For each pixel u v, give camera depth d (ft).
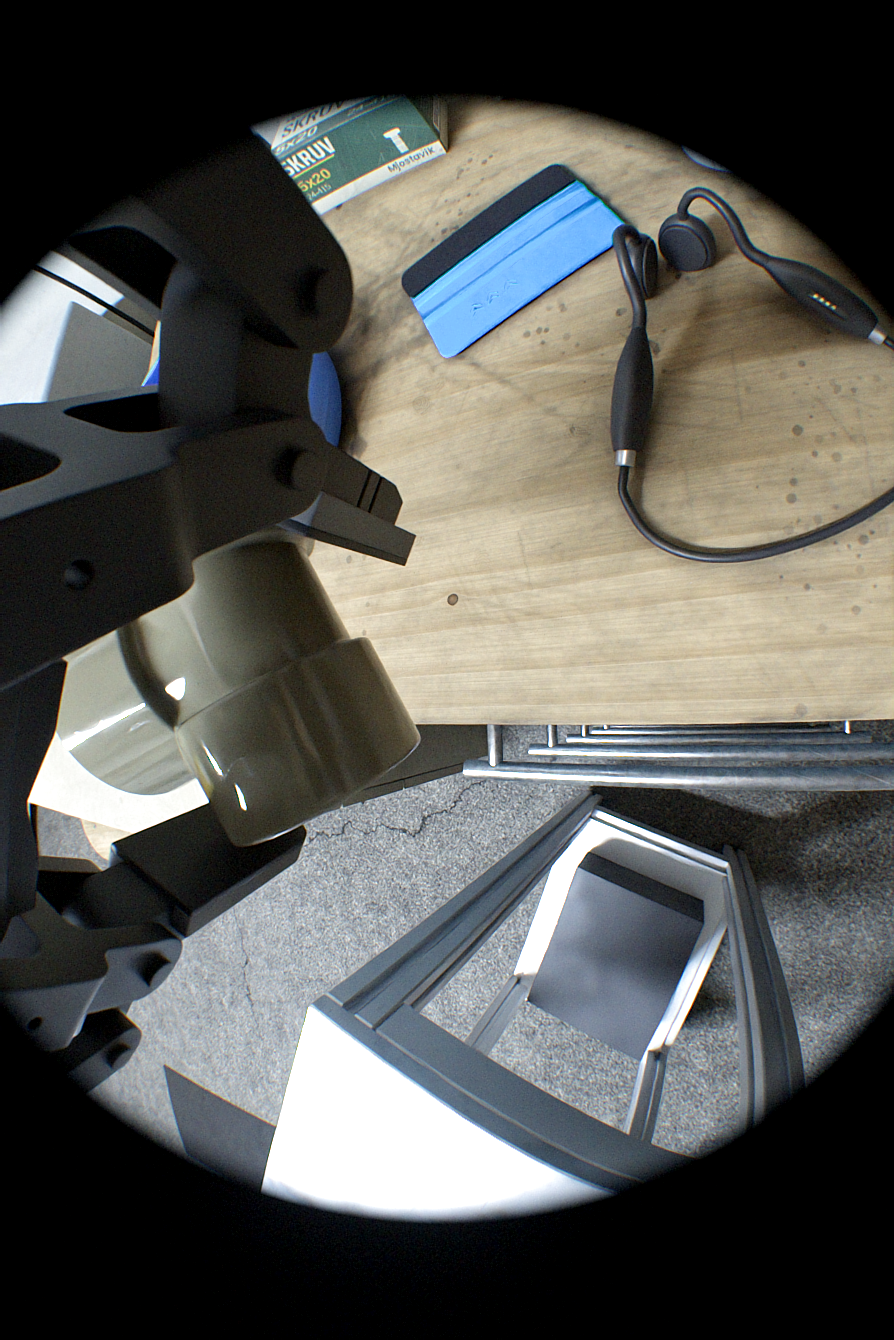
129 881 0.264
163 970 0.237
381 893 4.215
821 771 0.718
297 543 0.327
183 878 0.278
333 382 0.829
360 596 0.800
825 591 0.506
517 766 0.950
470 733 3.515
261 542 0.296
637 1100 2.275
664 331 0.607
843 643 0.494
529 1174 0.696
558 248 0.668
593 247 0.643
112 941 0.206
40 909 0.191
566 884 3.034
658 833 2.867
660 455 0.601
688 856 2.758
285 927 4.694
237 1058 4.909
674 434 0.594
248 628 0.279
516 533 0.683
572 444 0.655
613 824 2.972
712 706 0.553
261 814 0.268
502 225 0.715
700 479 0.577
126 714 0.282
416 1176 0.790
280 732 0.266
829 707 0.496
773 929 2.859
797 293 0.480
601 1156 0.722
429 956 1.201
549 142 0.707
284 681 0.270
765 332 0.547
